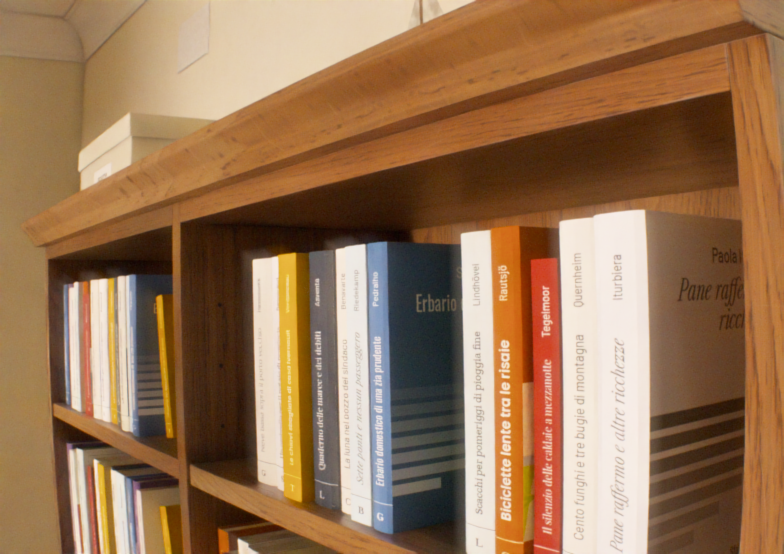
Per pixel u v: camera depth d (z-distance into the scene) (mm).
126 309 1045
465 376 511
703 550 416
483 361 495
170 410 977
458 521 586
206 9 1553
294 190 633
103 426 1077
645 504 386
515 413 463
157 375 1012
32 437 2188
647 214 393
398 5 1041
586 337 429
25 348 2194
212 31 1533
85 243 1135
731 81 329
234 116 619
